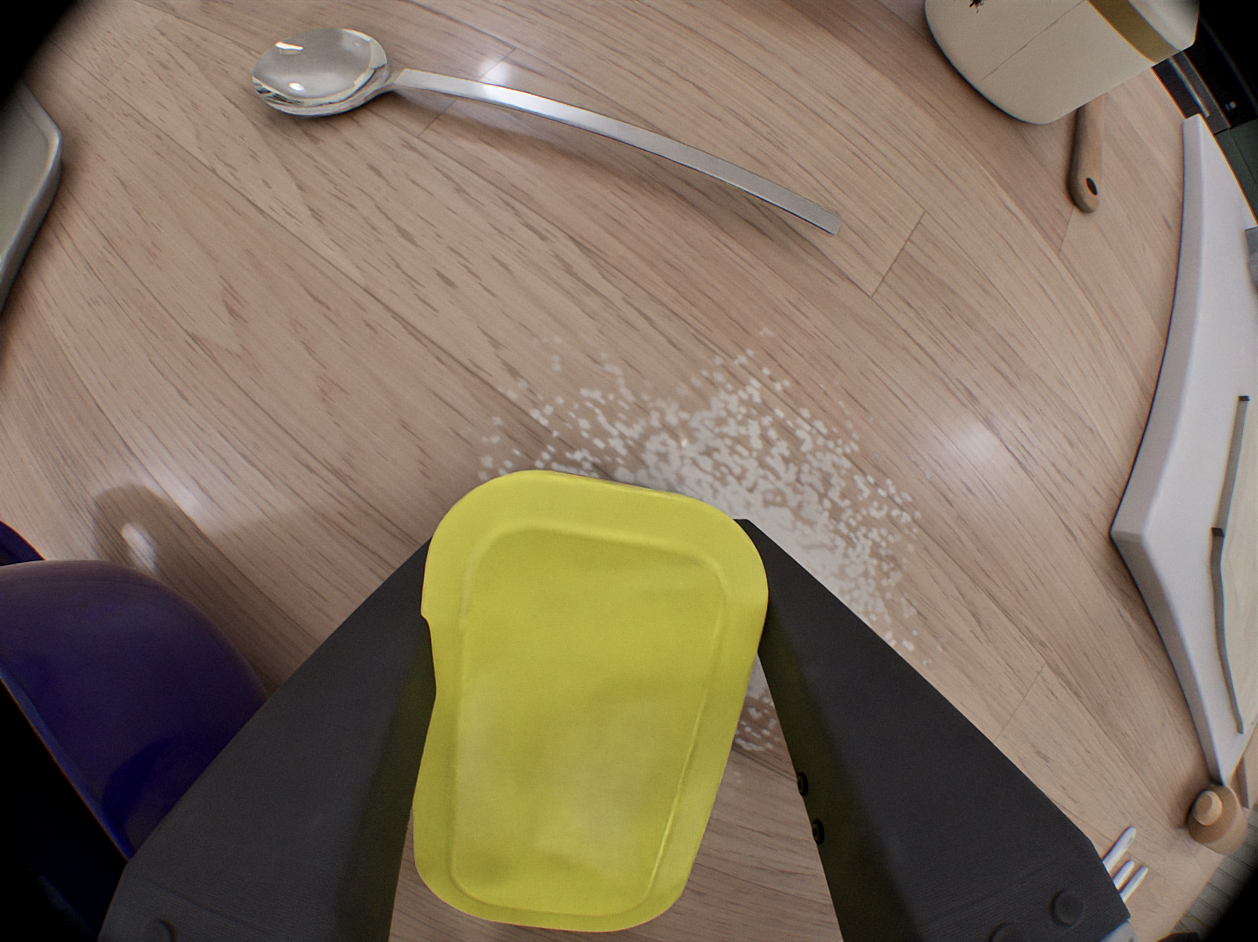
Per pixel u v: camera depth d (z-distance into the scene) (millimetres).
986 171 135
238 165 106
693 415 126
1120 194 146
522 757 75
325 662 60
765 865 137
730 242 125
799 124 126
